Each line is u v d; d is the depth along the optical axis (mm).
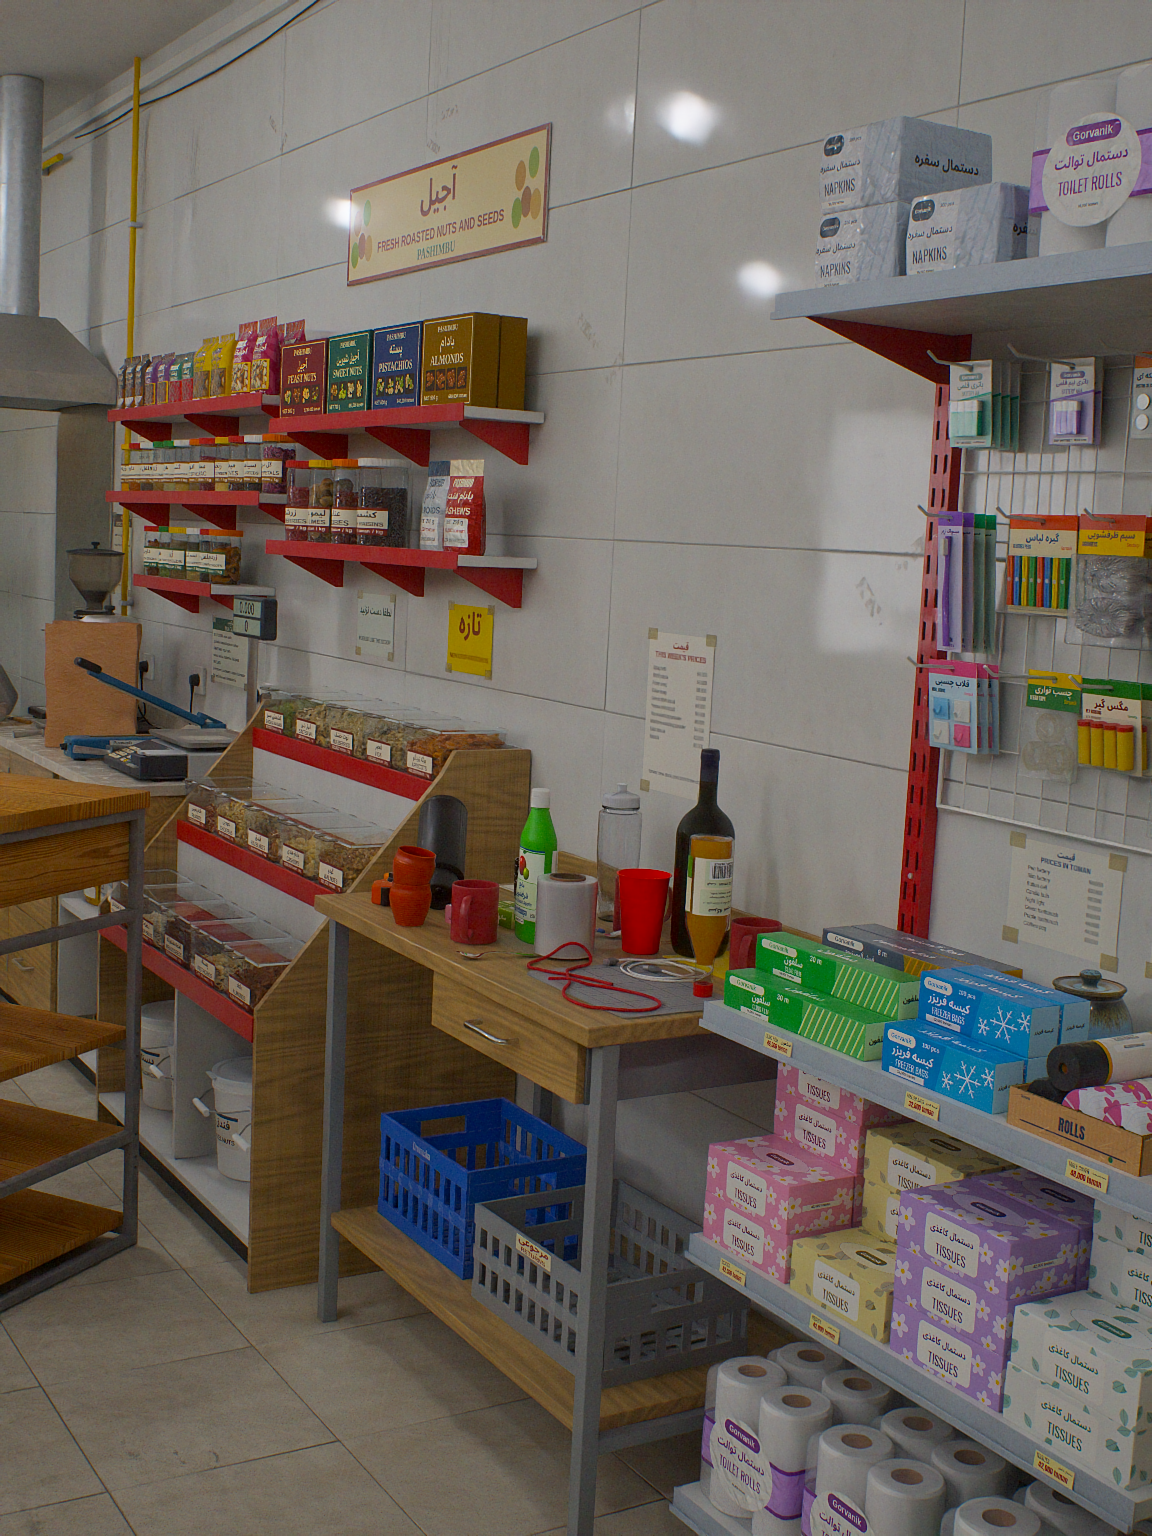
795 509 3058
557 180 3698
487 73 3942
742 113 3156
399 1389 3290
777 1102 2691
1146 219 2016
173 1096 4107
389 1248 3365
